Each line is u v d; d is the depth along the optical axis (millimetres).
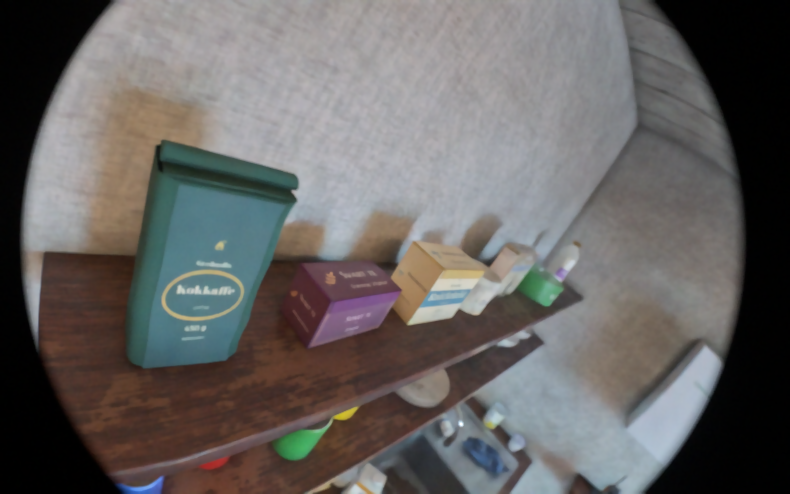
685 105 826
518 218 955
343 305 334
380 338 420
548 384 1410
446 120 511
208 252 210
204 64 270
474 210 752
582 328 1336
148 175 295
